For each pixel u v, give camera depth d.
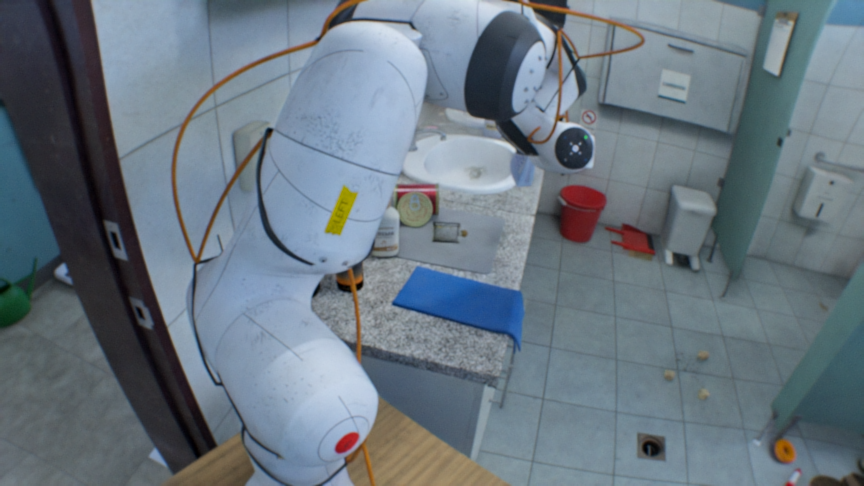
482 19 0.374
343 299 1.006
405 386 0.928
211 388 0.891
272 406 0.335
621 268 2.598
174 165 0.397
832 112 2.149
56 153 0.549
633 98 2.452
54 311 2.019
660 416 1.717
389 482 0.661
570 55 0.670
